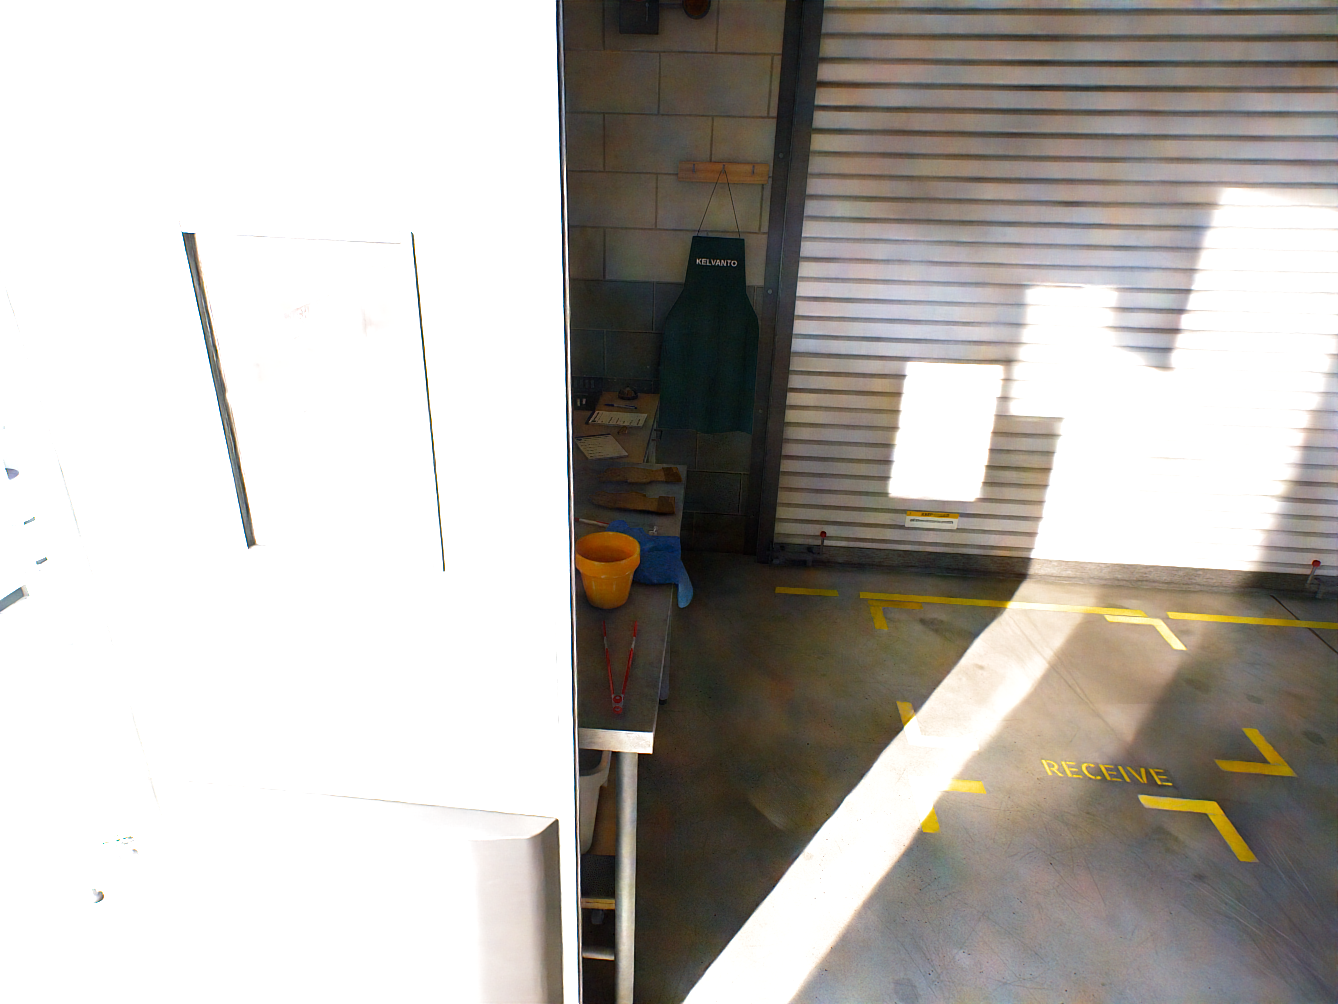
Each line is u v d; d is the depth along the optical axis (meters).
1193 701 2.944
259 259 1.517
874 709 2.850
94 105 0.967
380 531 1.985
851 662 3.093
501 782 1.322
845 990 1.935
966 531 3.650
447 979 1.444
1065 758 2.659
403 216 0.977
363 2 0.891
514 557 1.150
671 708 2.825
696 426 3.539
